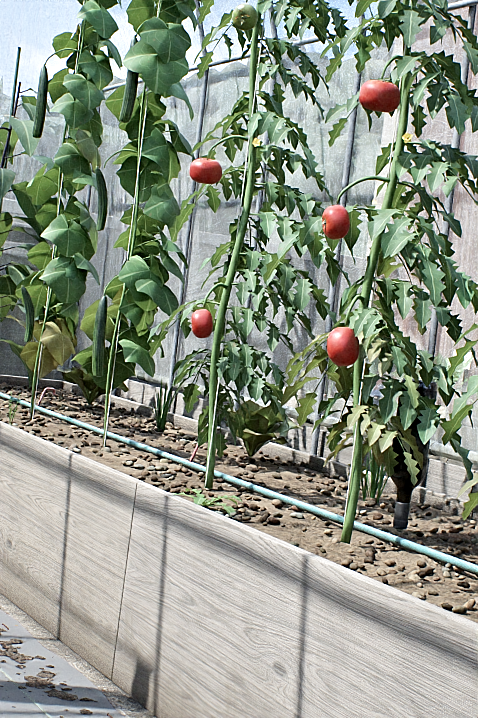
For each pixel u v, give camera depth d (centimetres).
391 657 176.6
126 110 324.3
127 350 327.5
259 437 343.0
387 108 224.3
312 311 619.3
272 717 201.6
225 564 219.5
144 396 488.1
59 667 259.0
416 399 220.6
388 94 223.0
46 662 261.4
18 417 390.2
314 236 239.9
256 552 211.0
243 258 289.3
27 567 301.3
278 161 285.2
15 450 316.6
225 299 281.6
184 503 235.1
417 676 171.3
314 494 300.2
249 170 282.9
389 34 243.7
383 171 627.3
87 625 267.6
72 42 387.4
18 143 575.4
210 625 221.9
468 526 276.0
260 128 275.3
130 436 374.0
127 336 343.4
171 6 331.0
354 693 183.3
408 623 174.1
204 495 256.0
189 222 461.1
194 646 226.2
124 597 253.3
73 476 282.5
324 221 235.0
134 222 334.3
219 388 292.8
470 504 204.4
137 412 457.8
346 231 233.2
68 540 281.2
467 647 163.1
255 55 282.7
